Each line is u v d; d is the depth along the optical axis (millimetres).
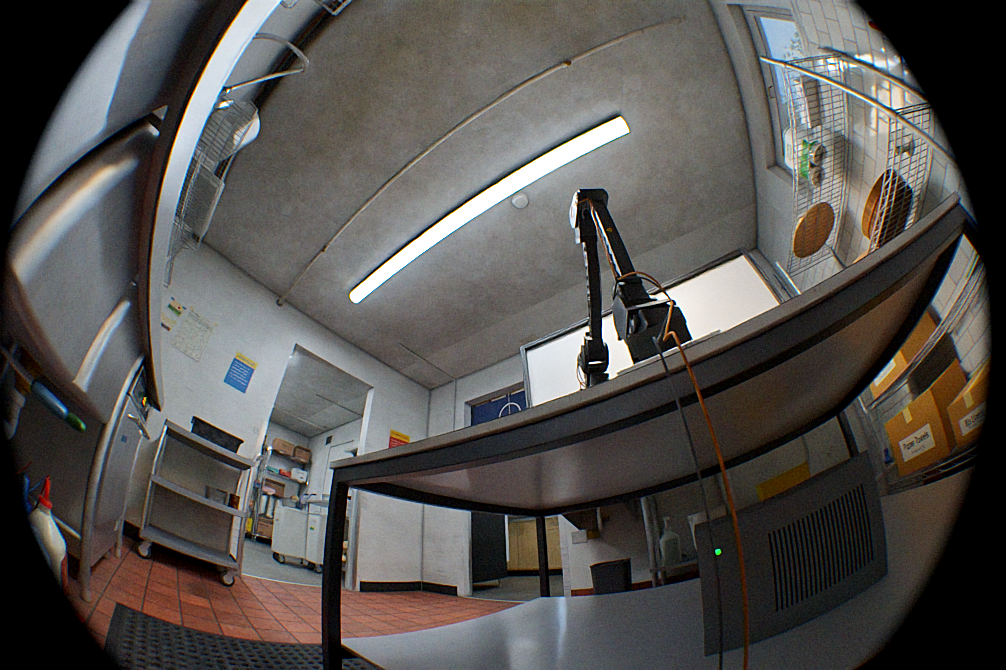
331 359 2739
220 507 1088
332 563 522
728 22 638
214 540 1156
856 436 938
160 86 98
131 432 545
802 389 452
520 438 421
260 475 4203
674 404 322
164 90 110
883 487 448
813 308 232
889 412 631
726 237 2015
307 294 2433
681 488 1688
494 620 757
